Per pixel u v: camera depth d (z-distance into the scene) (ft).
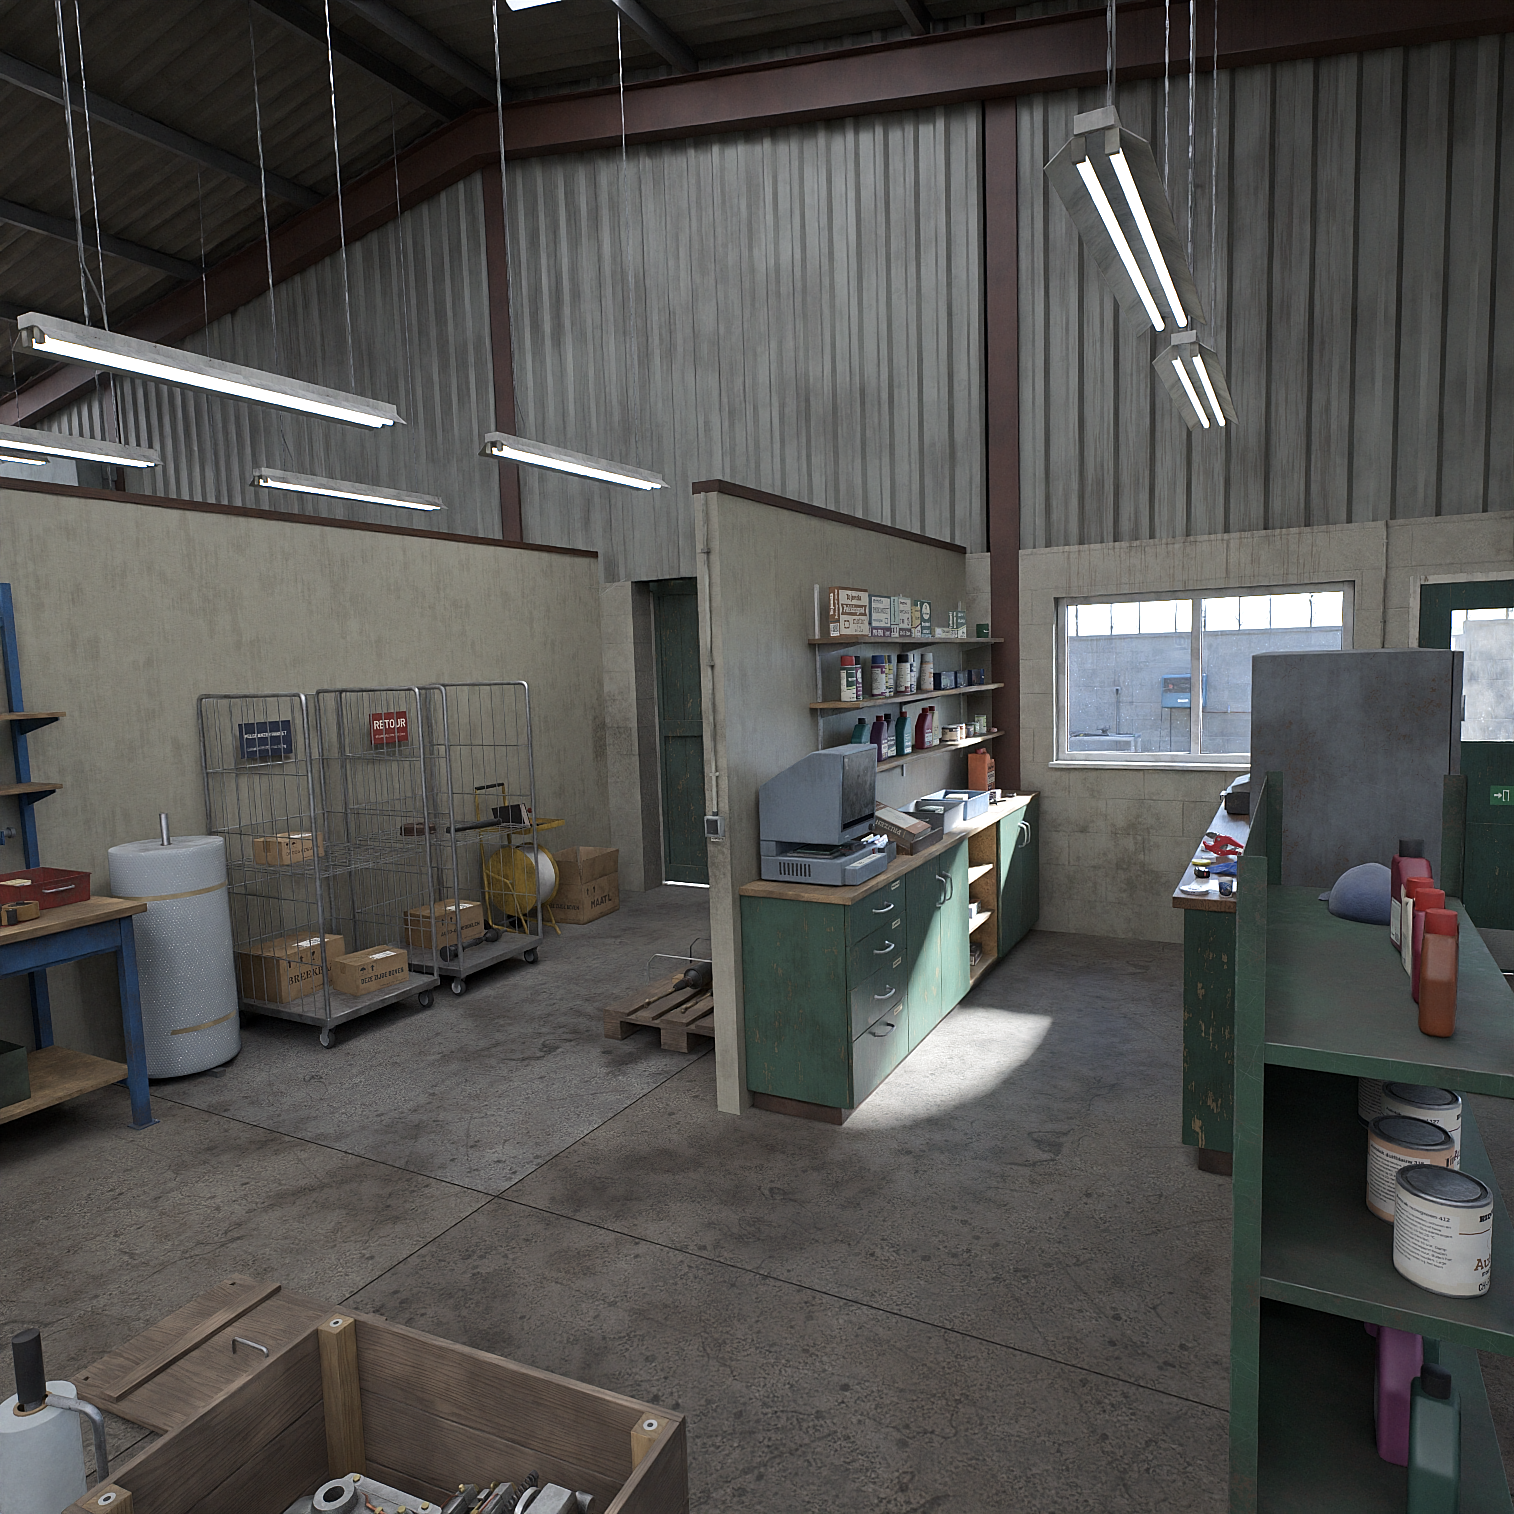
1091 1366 8.279
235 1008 15.370
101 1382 8.335
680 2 20.856
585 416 25.371
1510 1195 10.597
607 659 25.817
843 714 15.766
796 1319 8.990
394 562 19.955
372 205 27.627
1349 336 17.602
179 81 23.550
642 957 20.210
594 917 23.251
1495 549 16.938
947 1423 7.718
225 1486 5.461
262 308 30.685
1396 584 17.648
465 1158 12.151
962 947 16.368
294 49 23.164
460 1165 11.983
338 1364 5.971
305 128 26.119
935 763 19.724
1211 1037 11.051
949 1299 9.197
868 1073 12.897
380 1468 6.125
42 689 14.443
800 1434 7.657
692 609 25.730
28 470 35.047
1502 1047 4.276
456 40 23.213
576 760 25.044
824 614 15.082
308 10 22.033
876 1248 10.026
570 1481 5.509
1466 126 16.626
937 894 15.201
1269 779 7.239
